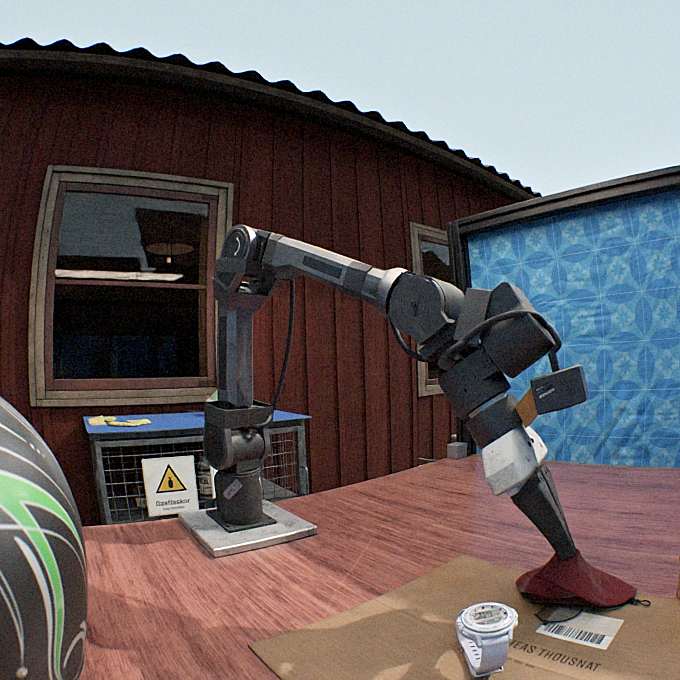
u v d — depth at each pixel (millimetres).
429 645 286
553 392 321
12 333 1441
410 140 2594
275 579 438
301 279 2349
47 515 201
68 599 193
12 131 1399
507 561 437
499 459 324
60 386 1567
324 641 304
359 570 461
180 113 1946
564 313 861
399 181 2869
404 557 490
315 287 2399
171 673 237
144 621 311
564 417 852
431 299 391
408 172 2935
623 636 221
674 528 387
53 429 1527
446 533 556
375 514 663
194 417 1729
